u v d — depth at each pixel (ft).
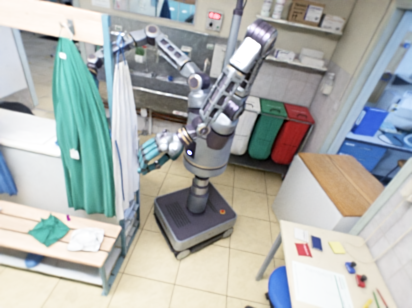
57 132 4.010
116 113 3.614
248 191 9.316
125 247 6.171
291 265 4.298
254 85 9.688
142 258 6.408
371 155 8.348
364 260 4.647
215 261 6.680
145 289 5.785
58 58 3.300
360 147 8.110
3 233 4.910
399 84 8.571
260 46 2.936
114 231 5.363
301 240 4.796
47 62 17.239
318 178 6.432
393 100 8.675
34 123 5.253
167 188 8.727
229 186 9.376
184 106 8.814
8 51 9.752
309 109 9.848
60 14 3.157
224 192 9.047
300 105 9.599
